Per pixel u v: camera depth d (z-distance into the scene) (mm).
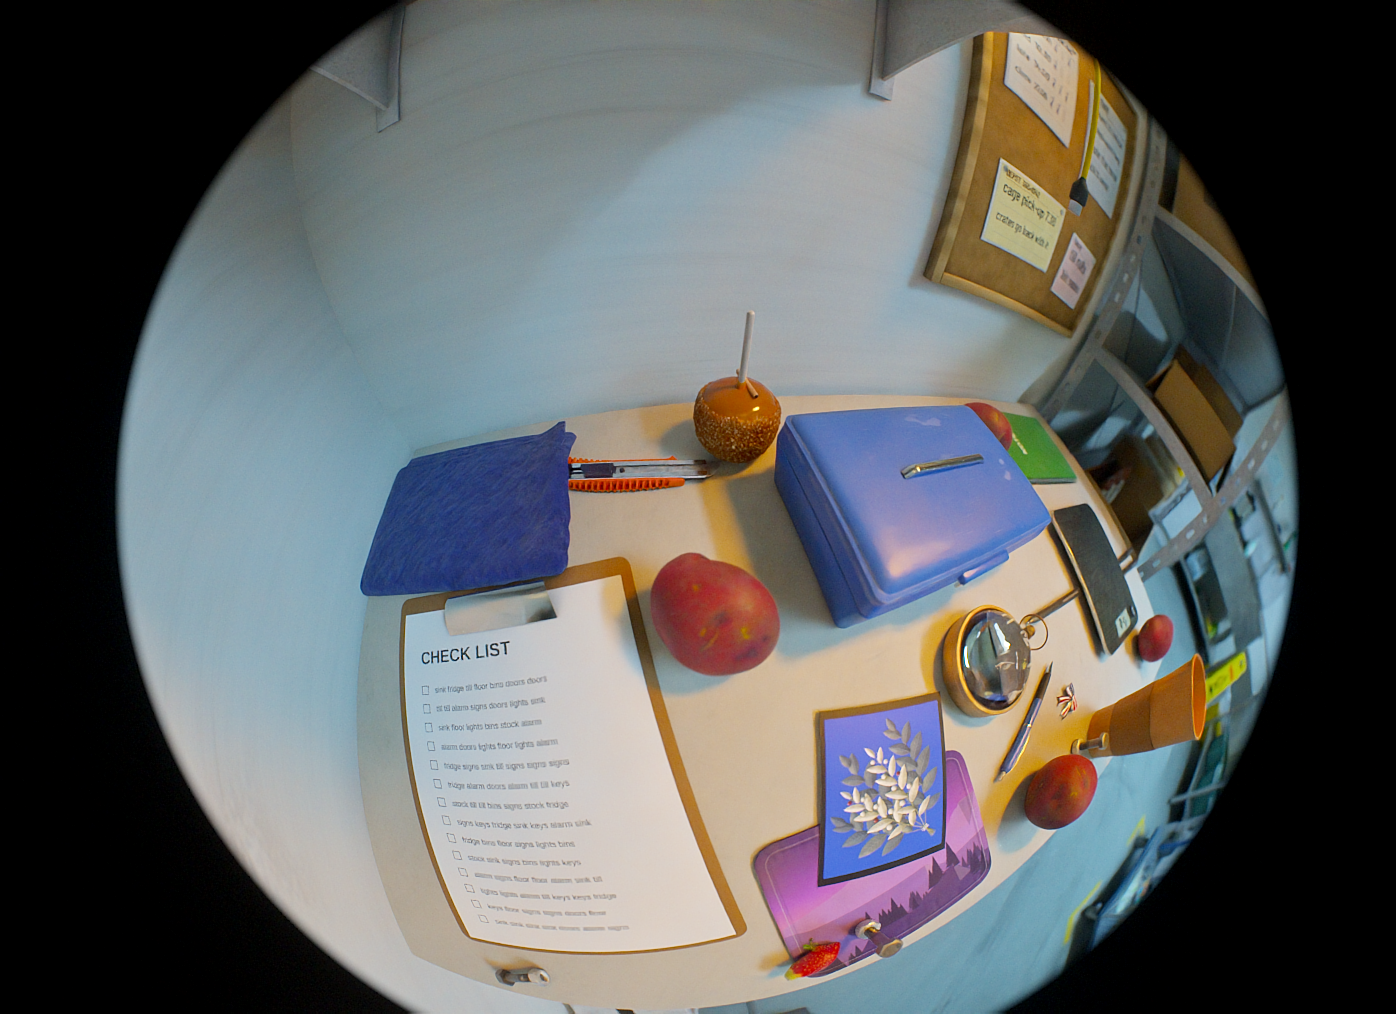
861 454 241
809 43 85
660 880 128
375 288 183
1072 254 213
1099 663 195
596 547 279
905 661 228
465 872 101
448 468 302
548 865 124
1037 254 232
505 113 109
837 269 290
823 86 125
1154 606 860
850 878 124
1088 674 191
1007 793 143
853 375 415
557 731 187
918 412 281
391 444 309
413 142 91
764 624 187
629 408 399
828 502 224
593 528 289
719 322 329
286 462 140
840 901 112
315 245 105
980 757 170
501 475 299
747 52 99
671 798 167
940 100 108
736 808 167
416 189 130
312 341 152
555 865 125
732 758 189
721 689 218
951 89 91
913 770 172
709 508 307
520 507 279
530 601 231
